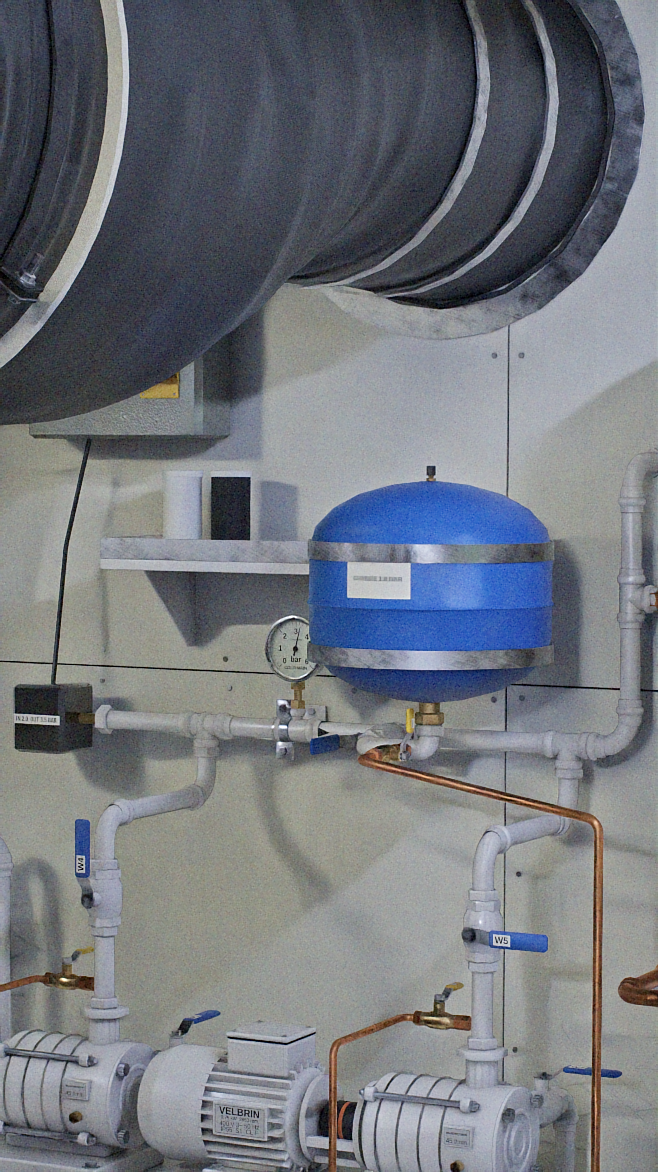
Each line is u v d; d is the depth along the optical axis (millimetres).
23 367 2881
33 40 2637
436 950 4186
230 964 4345
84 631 4438
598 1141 3577
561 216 3994
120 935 4432
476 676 3761
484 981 3721
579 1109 4092
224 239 3005
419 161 3556
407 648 3729
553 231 4005
